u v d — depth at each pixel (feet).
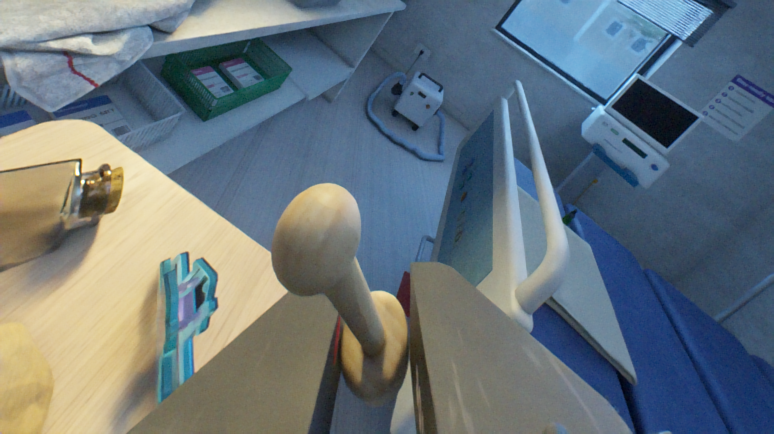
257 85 3.491
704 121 6.818
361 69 7.936
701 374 2.651
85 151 1.019
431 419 0.165
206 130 2.986
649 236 7.236
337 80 5.142
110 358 0.708
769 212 6.446
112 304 0.777
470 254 2.029
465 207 2.642
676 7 6.805
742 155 6.633
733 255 6.506
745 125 6.592
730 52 6.638
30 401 0.588
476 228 2.200
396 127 6.573
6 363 0.585
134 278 0.837
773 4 6.386
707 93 6.791
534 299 1.365
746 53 6.553
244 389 0.173
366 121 6.141
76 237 0.840
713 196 6.820
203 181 3.435
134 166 1.063
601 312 2.405
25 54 1.037
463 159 3.715
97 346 0.712
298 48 5.250
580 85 7.844
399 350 0.250
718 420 2.227
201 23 1.735
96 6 1.217
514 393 0.169
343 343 0.254
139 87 2.829
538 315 2.106
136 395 0.687
